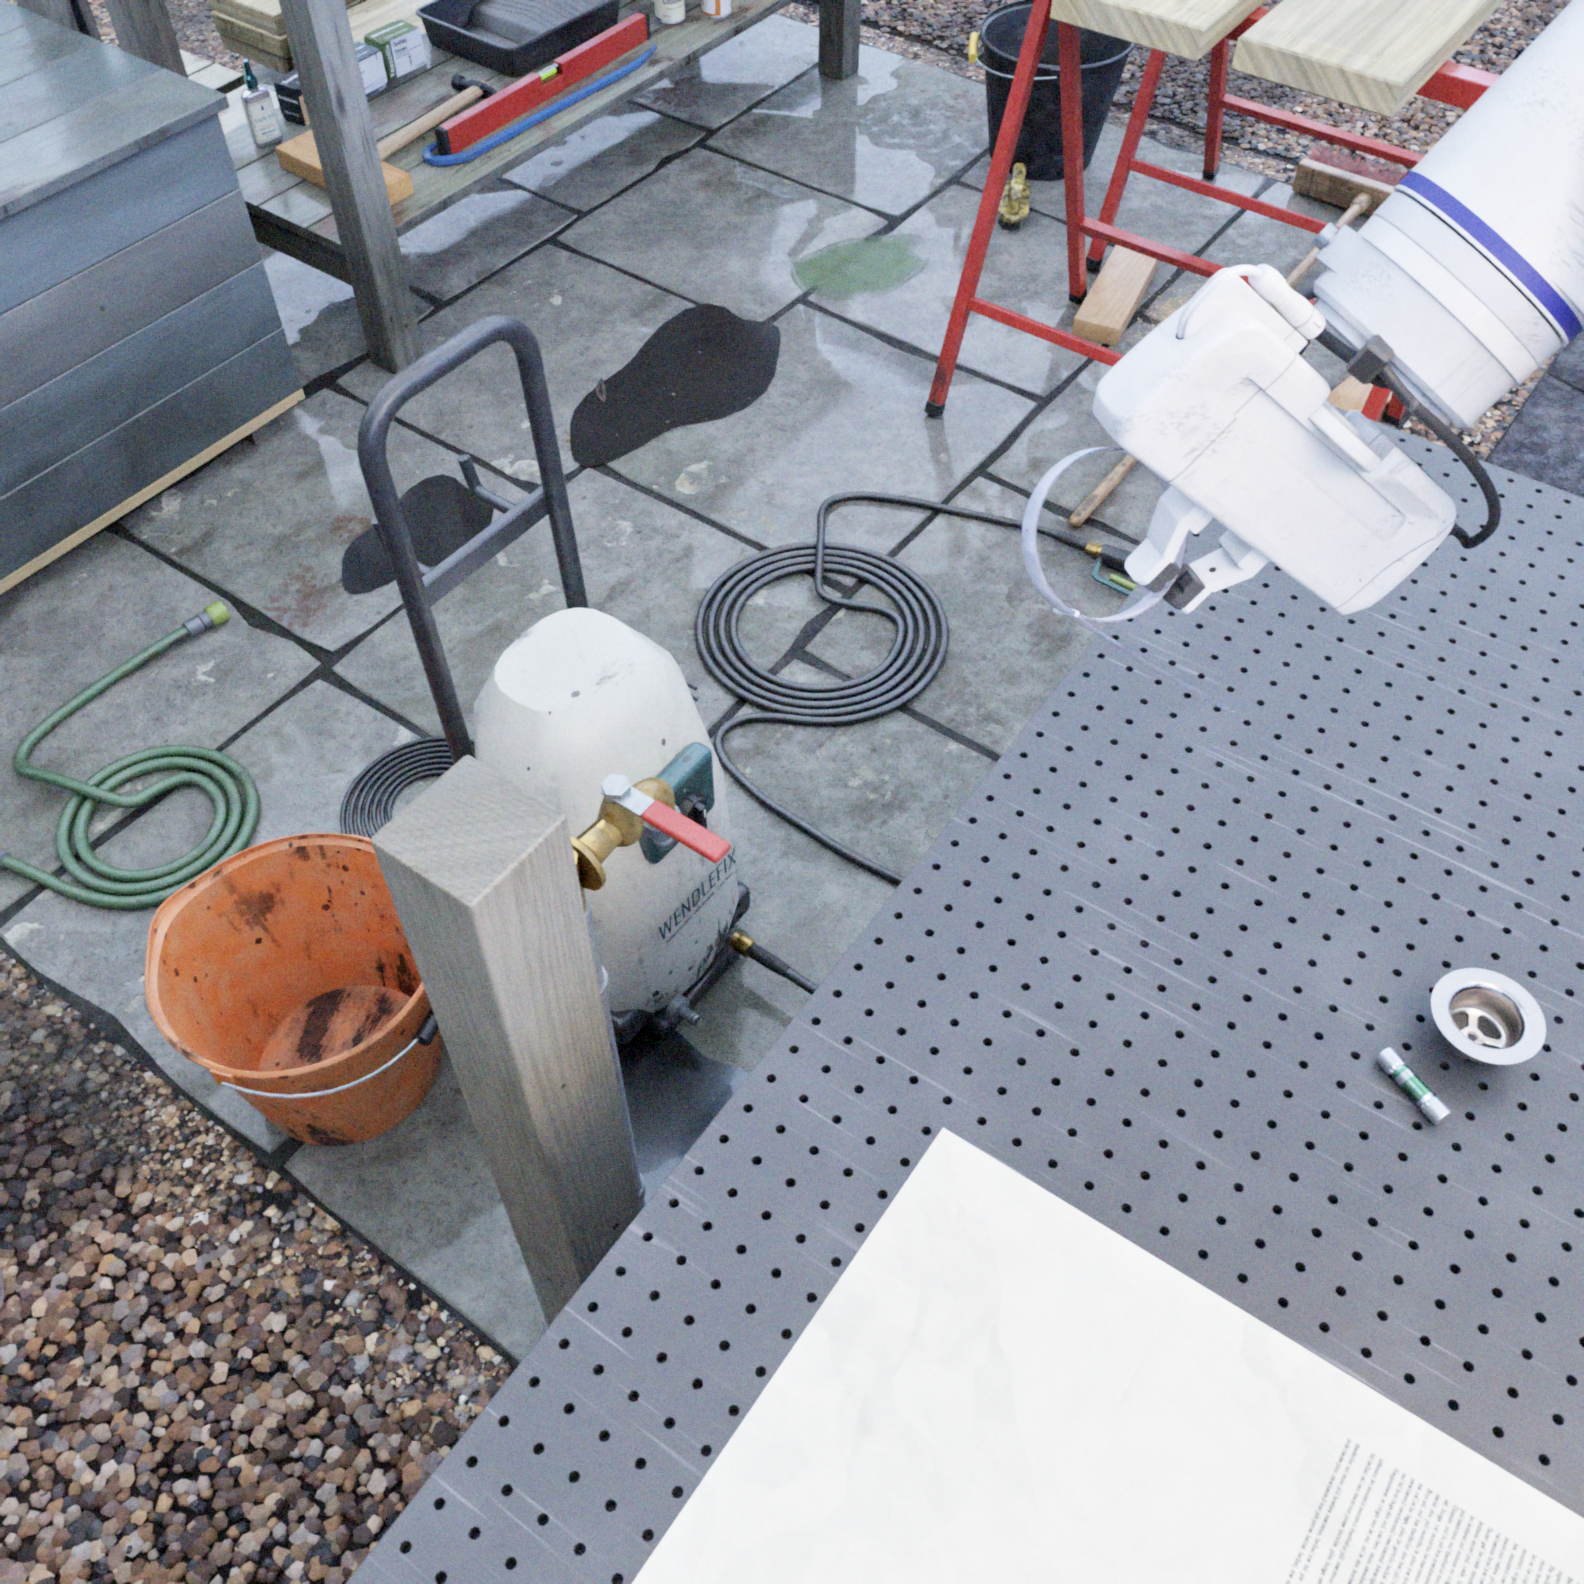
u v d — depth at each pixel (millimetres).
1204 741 1117
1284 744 1115
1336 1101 928
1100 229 2639
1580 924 1014
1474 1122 919
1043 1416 806
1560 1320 842
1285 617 1202
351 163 2381
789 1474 787
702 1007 1857
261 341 2436
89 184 2066
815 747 2130
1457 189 596
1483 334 603
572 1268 1363
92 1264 1644
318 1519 1482
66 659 2231
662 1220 876
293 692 2197
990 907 1019
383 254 2525
